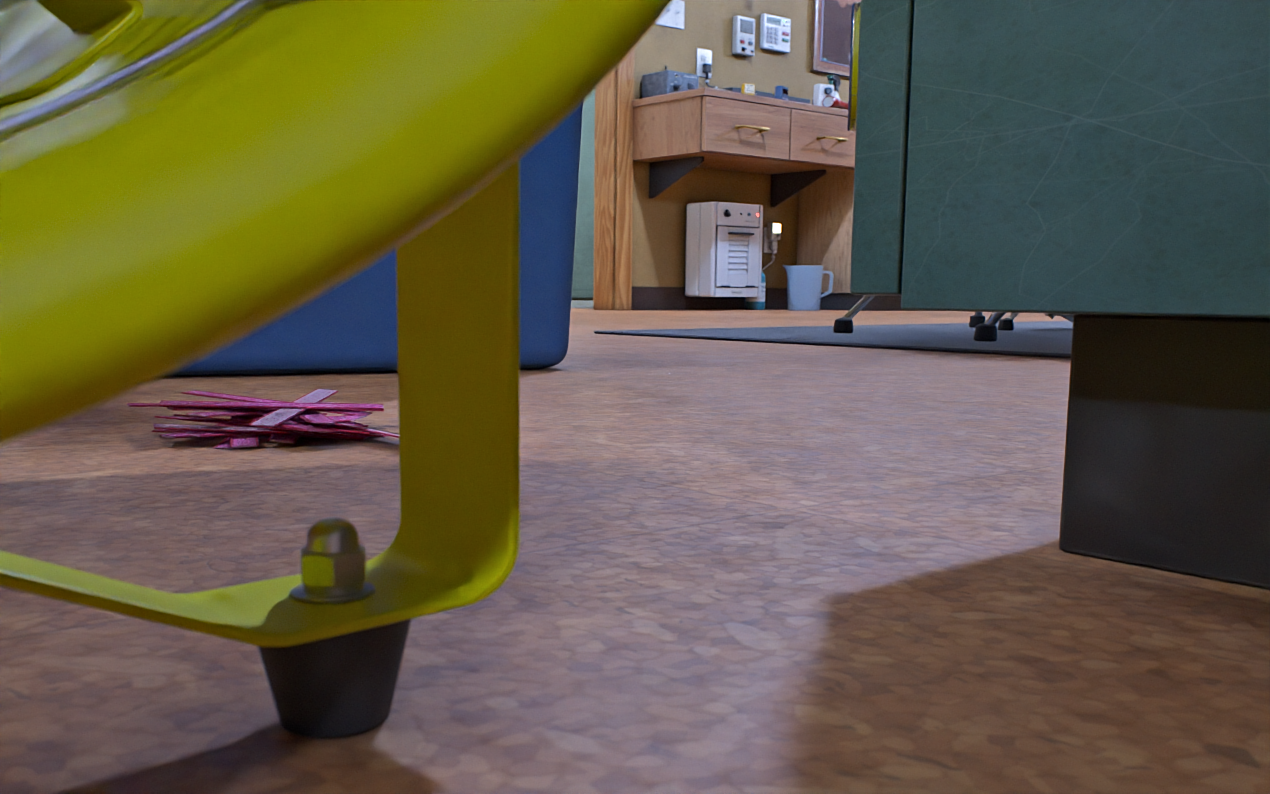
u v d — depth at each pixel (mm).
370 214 105
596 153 4009
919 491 419
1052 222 294
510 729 190
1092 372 311
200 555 311
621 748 182
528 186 990
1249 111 257
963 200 313
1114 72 279
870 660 227
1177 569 298
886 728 191
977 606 266
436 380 204
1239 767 177
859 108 339
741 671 219
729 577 291
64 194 94
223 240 96
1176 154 270
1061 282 294
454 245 197
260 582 196
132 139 101
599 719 194
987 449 533
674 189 4135
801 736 188
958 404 746
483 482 198
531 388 841
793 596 274
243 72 110
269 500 392
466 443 200
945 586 284
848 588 281
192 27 155
